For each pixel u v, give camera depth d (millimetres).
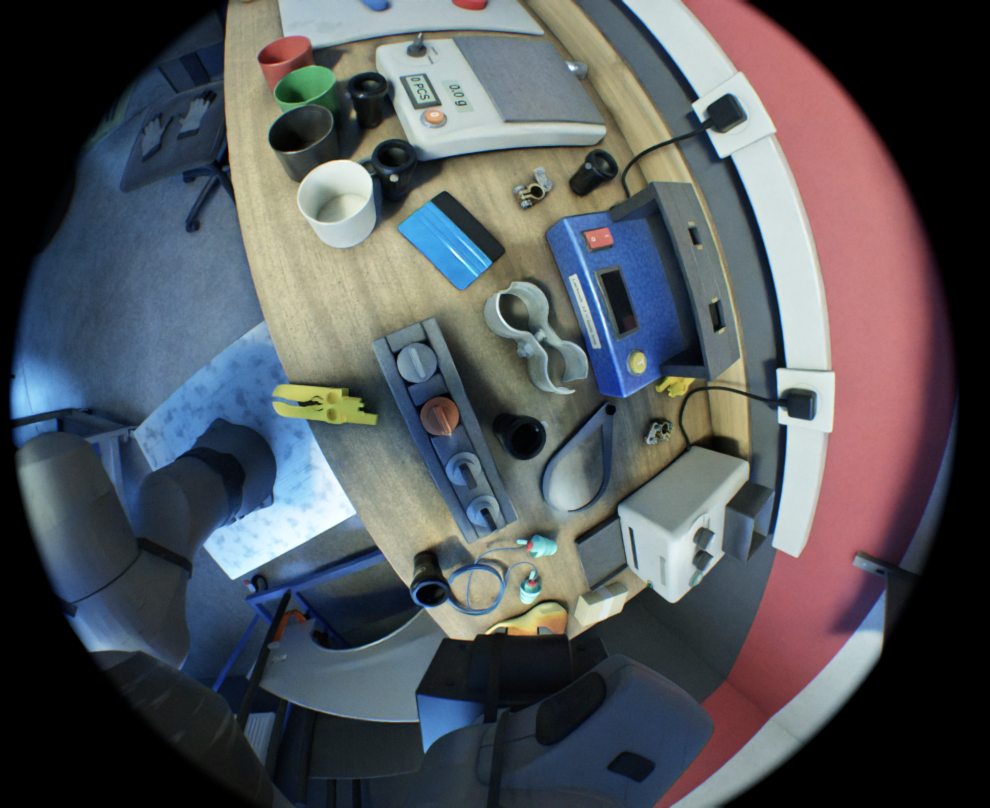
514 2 233
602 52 246
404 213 269
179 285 807
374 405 285
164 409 341
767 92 123
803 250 181
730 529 298
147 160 359
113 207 557
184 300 827
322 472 445
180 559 163
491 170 288
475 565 327
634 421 381
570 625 406
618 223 286
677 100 230
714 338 245
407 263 278
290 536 436
